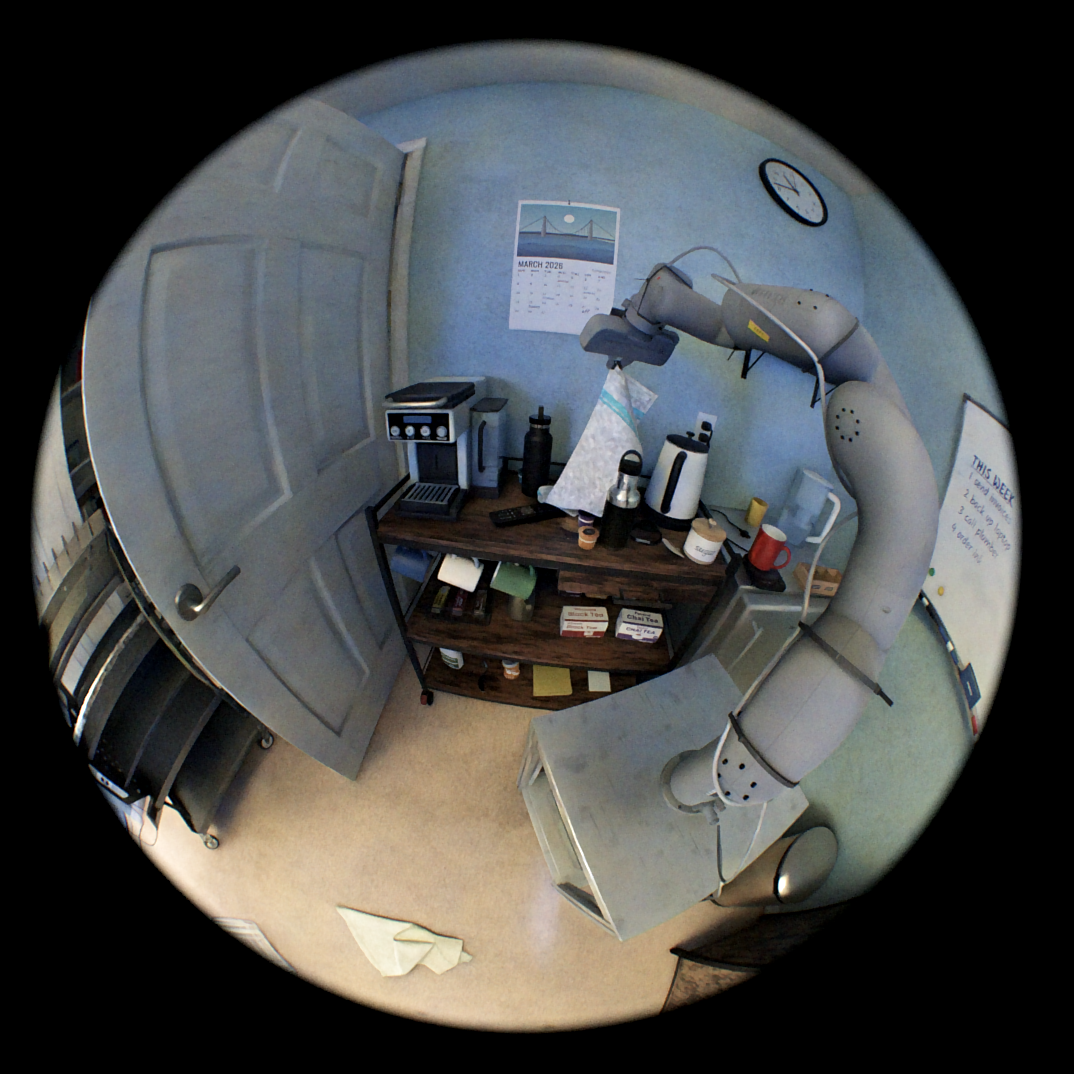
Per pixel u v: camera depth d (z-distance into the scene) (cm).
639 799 35.4
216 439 33.3
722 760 19.9
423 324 78.1
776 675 16.4
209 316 21.6
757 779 15.3
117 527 14.1
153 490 21.1
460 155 40.5
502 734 106.6
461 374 86.8
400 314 75.0
